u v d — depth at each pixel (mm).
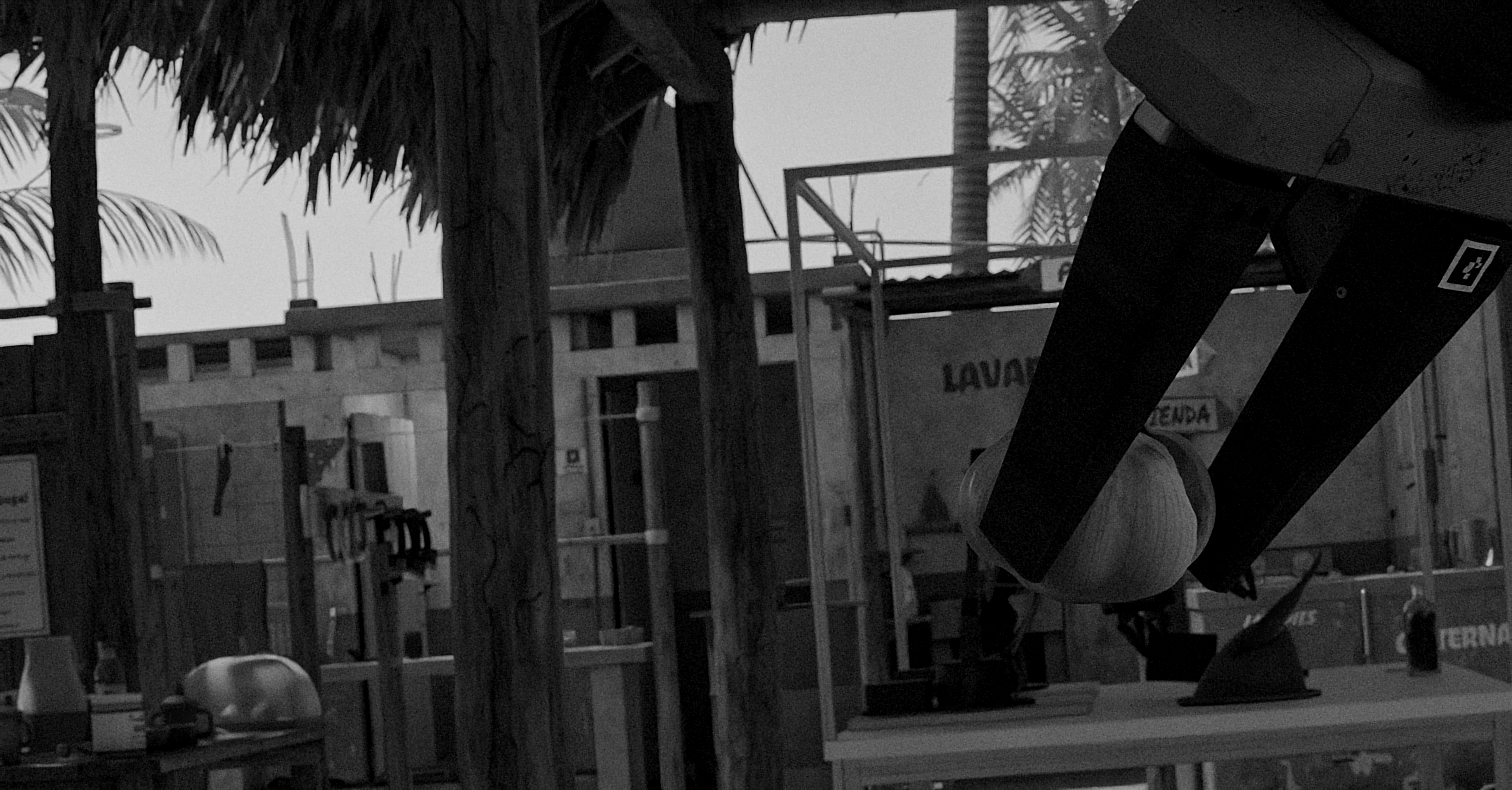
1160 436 702
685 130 8594
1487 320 5025
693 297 8601
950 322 16347
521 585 4901
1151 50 617
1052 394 660
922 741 5098
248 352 14870
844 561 14578
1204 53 611
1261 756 5043
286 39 5888
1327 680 5987
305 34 5591
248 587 12196
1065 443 658
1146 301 634
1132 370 642
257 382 14859
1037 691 6121
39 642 6391
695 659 16368
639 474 15275
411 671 12167
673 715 12014
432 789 12196
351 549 7503
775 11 8591
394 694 8265
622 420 15029
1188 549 682
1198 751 5064
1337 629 11972
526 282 4965
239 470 16626
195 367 16676
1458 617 11935
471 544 4928
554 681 4919
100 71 5544
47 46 4989
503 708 4892
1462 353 13072
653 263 15202
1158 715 5137
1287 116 605
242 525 16601
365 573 14885
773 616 8532
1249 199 625
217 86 6060
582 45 8198
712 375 8556
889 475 6722
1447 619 11938
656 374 16463
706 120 8572
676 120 8642
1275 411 708
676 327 16001
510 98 4979
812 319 14650
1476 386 13060
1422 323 689
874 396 16225
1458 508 13311
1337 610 11976
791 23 9446
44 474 9853
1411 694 5145
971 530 705
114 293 7619
